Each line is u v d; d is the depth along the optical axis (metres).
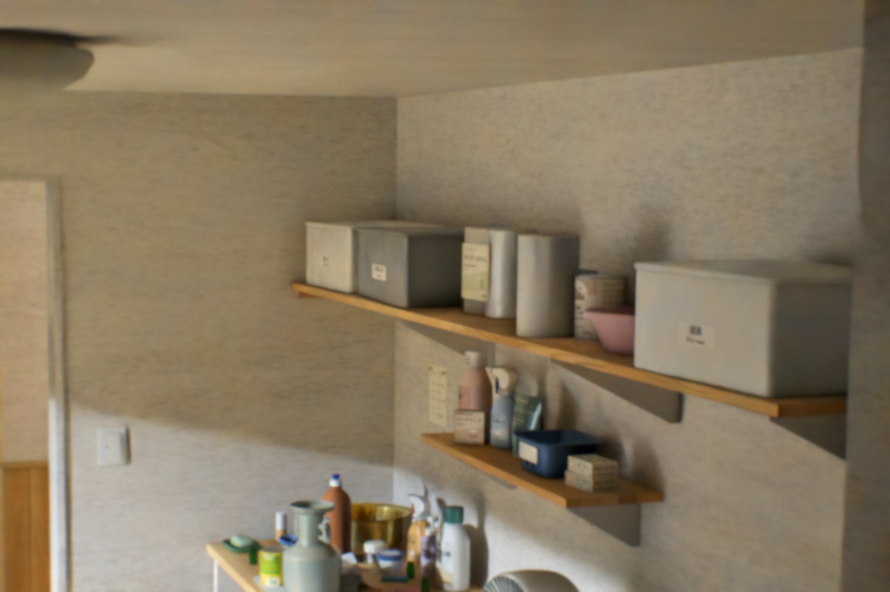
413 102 4.343
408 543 4.194
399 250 3.638
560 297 3.020
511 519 3.806
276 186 4.371
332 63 2.980
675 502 3.075
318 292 4.175
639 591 3.220
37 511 5.441
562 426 3.531
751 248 2.801
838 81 2.552
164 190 4.270
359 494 4.548
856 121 2.511
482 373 3.701
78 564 4.300
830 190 2.580
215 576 4.396
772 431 2.756
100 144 4.201
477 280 3.437
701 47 2.507
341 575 3.891
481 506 3.976
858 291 1.382
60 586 4.282
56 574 4.305
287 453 4.463
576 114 3.424
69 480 4.268
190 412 4.358
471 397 3.684
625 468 3.261
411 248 3.613
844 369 2.289
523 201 3.691
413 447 4.418
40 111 4.141
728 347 2.332
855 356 1.388
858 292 1.382
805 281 2.244
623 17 2.018
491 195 3.864
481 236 3.460
